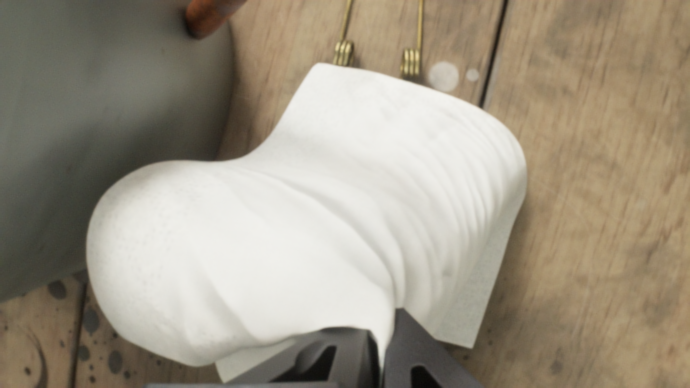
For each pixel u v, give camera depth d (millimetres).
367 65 275
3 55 107
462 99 274
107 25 144
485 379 286
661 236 275
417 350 116
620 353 281
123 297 142
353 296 120
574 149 273
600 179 274
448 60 272
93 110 147
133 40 162
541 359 284
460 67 272
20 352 299
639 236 275
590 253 277
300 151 224
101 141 158
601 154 273
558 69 270
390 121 237
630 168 272
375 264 133
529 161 275
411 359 114
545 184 276
